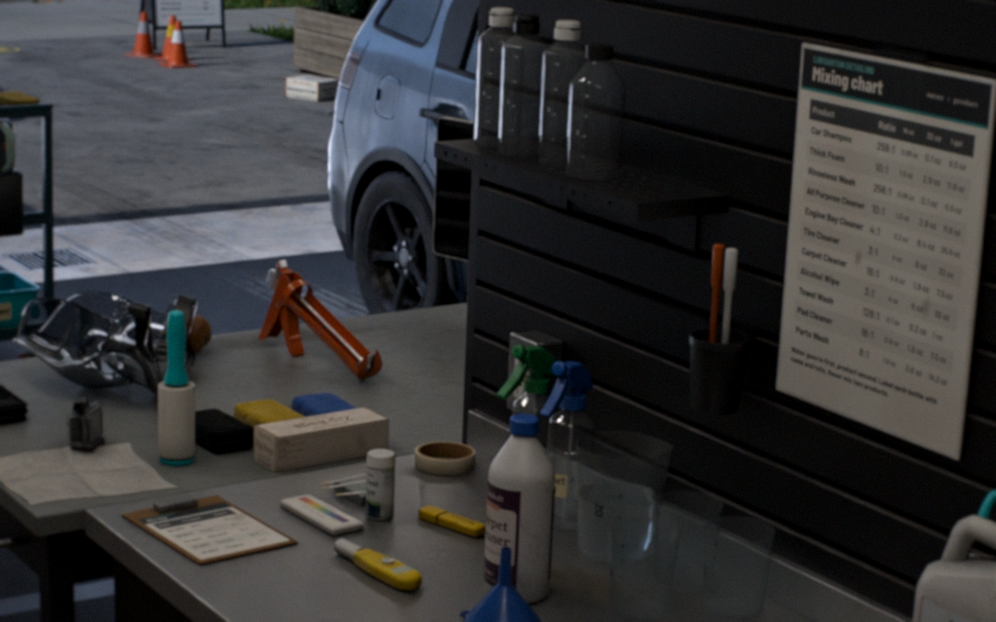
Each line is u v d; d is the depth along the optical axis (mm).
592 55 2549
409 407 3319
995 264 2177
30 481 2886
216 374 3454
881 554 2375
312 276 7856
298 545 2642
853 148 2328
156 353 3351
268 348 3626
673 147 2615
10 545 2877
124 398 3297
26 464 2956
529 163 2679
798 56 2400
